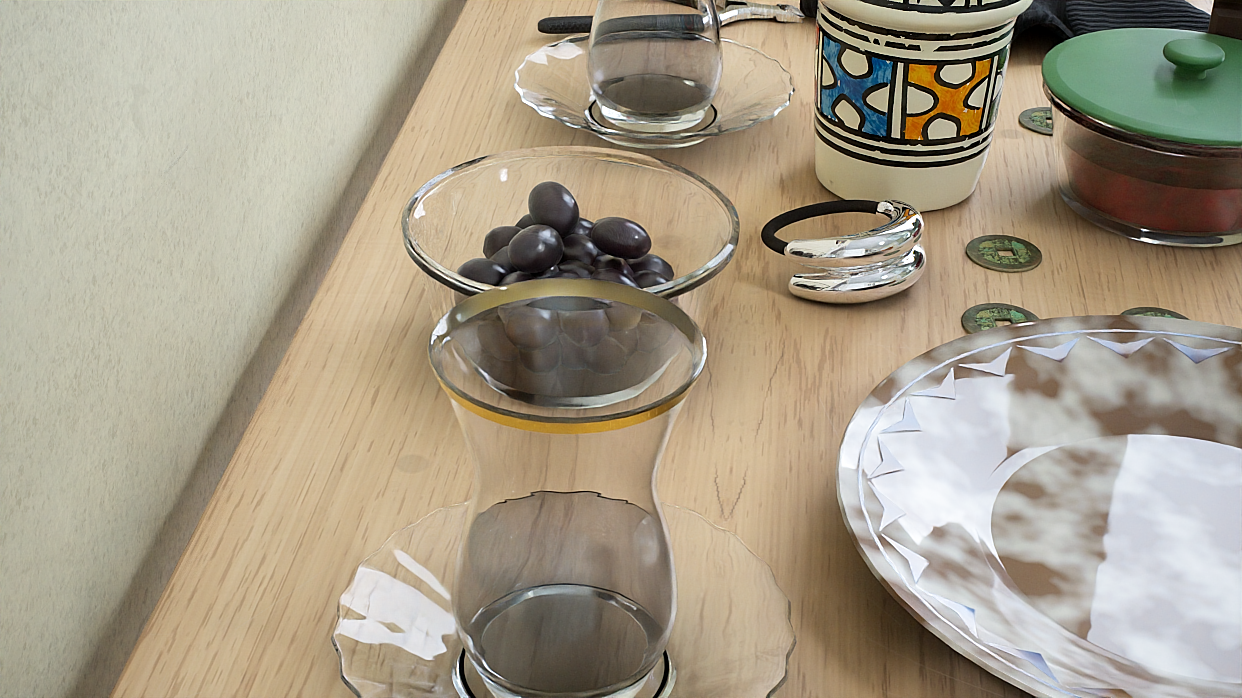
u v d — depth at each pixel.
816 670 0.467
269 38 0.618
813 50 0.826
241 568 0.497
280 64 0.634
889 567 0.473
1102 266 0.657
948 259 0.659
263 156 0.622
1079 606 0.484
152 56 0.506
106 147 0.477
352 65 0.737
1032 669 0.442
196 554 0.501
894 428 0.531
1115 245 0.671
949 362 0.561
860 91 0.665
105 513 0.497
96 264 0.477
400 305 0.621
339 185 0.731
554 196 0.587
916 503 0.506
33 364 0.441
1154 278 0.650
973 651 0.445
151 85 0.507
